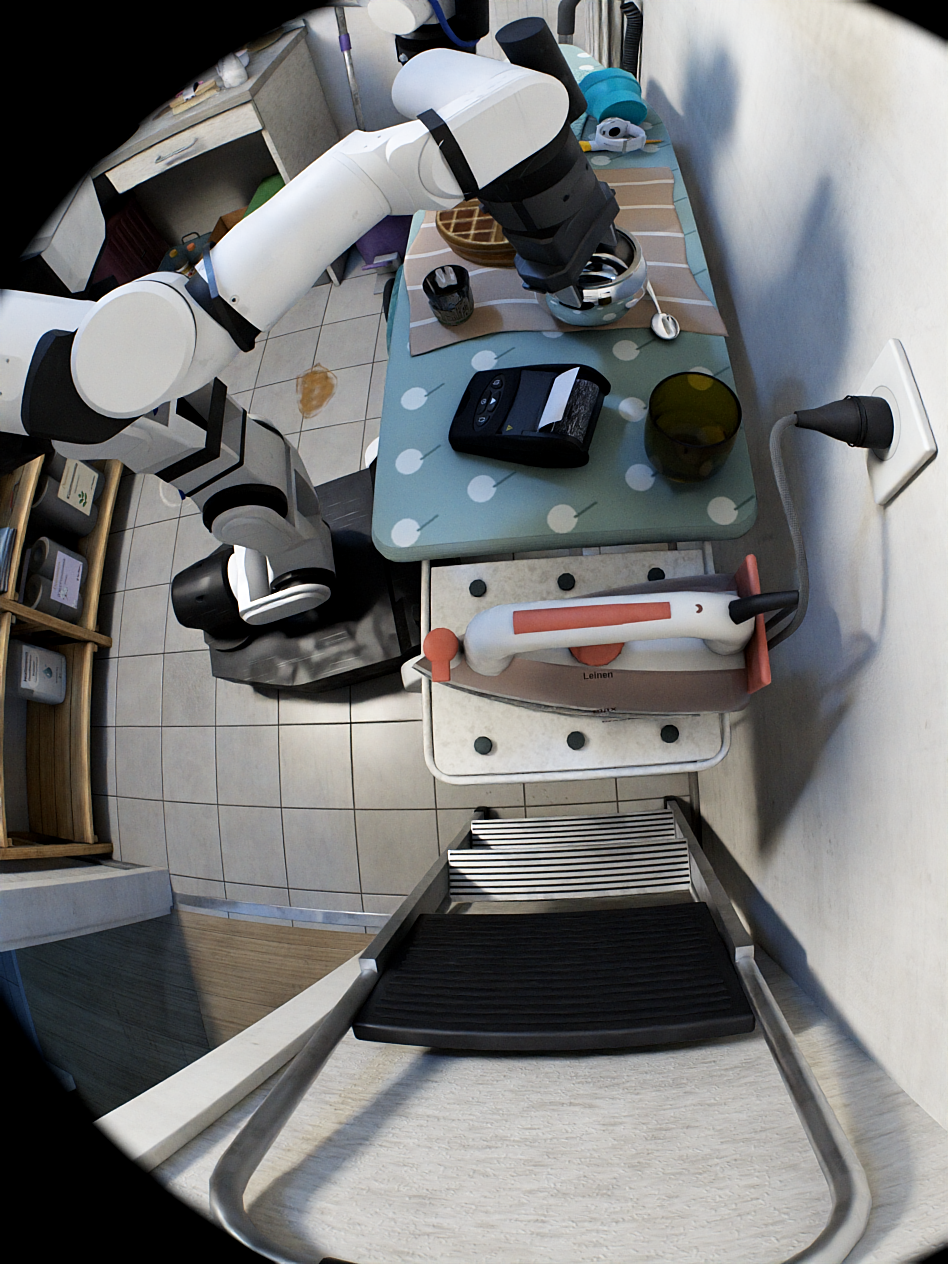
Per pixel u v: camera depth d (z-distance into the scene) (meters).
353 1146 0.299
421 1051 0.487
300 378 1.596
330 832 1.345
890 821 0.408
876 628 0.428
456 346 0.596
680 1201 0.248
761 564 0.732
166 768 1.368
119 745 1.378
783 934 0.679
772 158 0.456
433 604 0.562
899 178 0.267
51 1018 1.170
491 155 0.278
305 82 1.073
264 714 1.400
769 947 0.740
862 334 0.381
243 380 1.603
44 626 1.148
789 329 0.527
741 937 0.563
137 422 0.528
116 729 1.387
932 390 0.306
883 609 0.414
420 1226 0.218
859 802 0.468
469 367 0.590
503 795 1.366
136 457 0.569
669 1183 0.270
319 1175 0.253
